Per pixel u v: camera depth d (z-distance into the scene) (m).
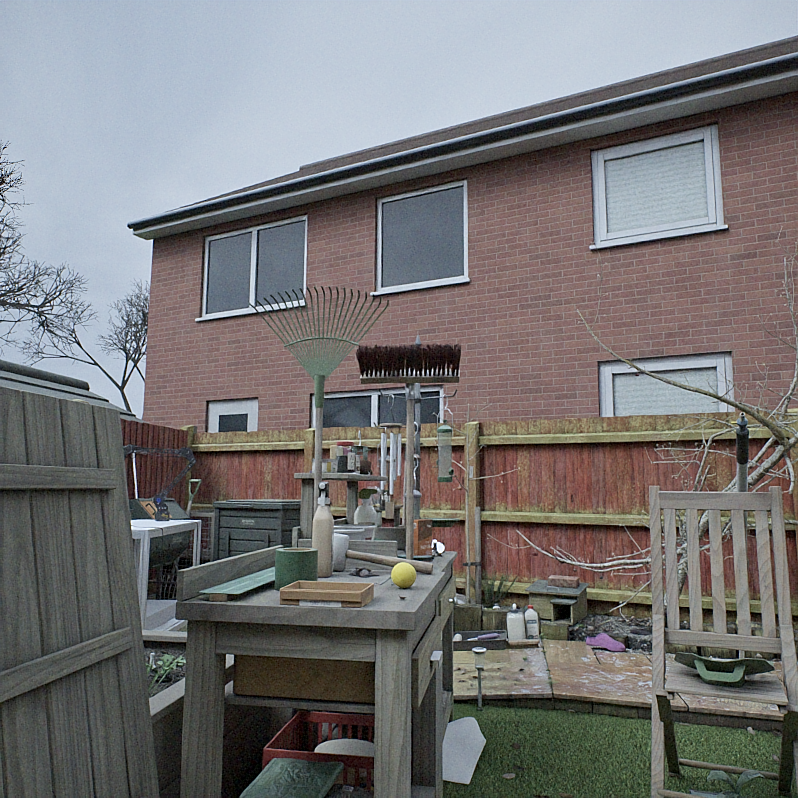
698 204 6.519
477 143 7.347
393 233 8.136
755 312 6.109
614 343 6.672
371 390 7.989
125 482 1.568
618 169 6.931
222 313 9.269
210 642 1.536
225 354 9.092
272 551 2.123
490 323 7.324
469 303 7.471
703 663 2.085
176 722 1.659
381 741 1.444
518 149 7.293
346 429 6.545
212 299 9.424
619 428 5.331
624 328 6.643
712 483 4.974
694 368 6.361
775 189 6.151
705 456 4.499
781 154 6.161
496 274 7.359
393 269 8.075
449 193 7.837
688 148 6.626
